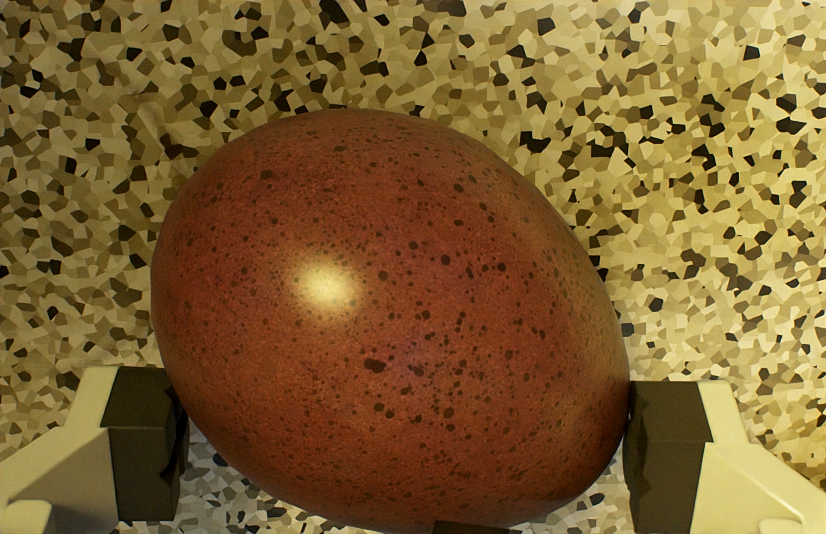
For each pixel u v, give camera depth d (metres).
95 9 0.206
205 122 0.216
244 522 0.254
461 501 0.185
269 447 0.179
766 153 0.226
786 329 0.243
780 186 0.229
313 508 0.189
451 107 0.218
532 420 0.182
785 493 0.183
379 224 0.173
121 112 0.214
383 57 0.213
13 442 0.242
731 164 0.226
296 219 0.173
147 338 0.234
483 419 0.177
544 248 0.184
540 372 0.181
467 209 0.178
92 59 0.210
